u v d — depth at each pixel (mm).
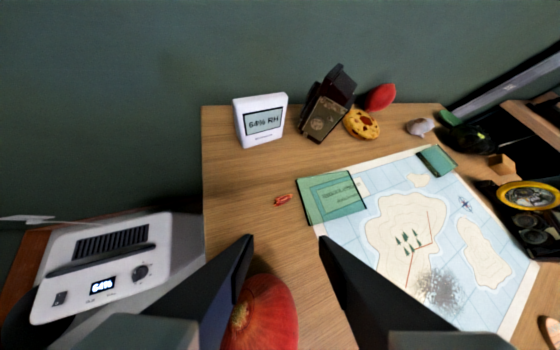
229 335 79
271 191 199
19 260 550
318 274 161
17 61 140
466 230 246
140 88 206
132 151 327
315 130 237
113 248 368
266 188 199
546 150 964
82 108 206
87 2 123
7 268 517
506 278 214
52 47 140
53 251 336
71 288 314
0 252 508
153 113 251
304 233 180
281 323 87
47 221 534
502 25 285
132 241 384
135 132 278
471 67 400
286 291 110
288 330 87
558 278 240
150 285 352
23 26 122
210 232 157
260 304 91
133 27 147
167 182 548
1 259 507
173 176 514
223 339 82
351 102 192
